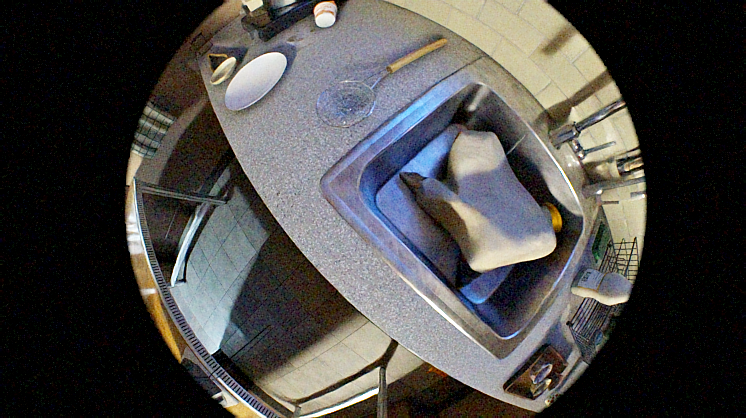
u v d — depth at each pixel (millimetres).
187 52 305
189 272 1097
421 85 312
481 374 255
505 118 346
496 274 444
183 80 406
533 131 306
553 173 324
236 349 1033
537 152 332
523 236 286
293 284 1124
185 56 312
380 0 353
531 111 310
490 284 441
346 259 280
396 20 337
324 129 300
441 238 453
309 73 314
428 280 276
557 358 244
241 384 819
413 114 302
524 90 319
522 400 233
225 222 1157
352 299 274
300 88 310
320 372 1046
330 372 1049
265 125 302
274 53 304
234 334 1054
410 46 324
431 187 387
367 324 1104
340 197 287
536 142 317
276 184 290
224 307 1081
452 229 374
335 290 1126
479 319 270
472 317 269
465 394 934
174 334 240
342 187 288
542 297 283
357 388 1033
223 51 338
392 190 463
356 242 283
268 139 299
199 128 731
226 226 1154
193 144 760
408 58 289
